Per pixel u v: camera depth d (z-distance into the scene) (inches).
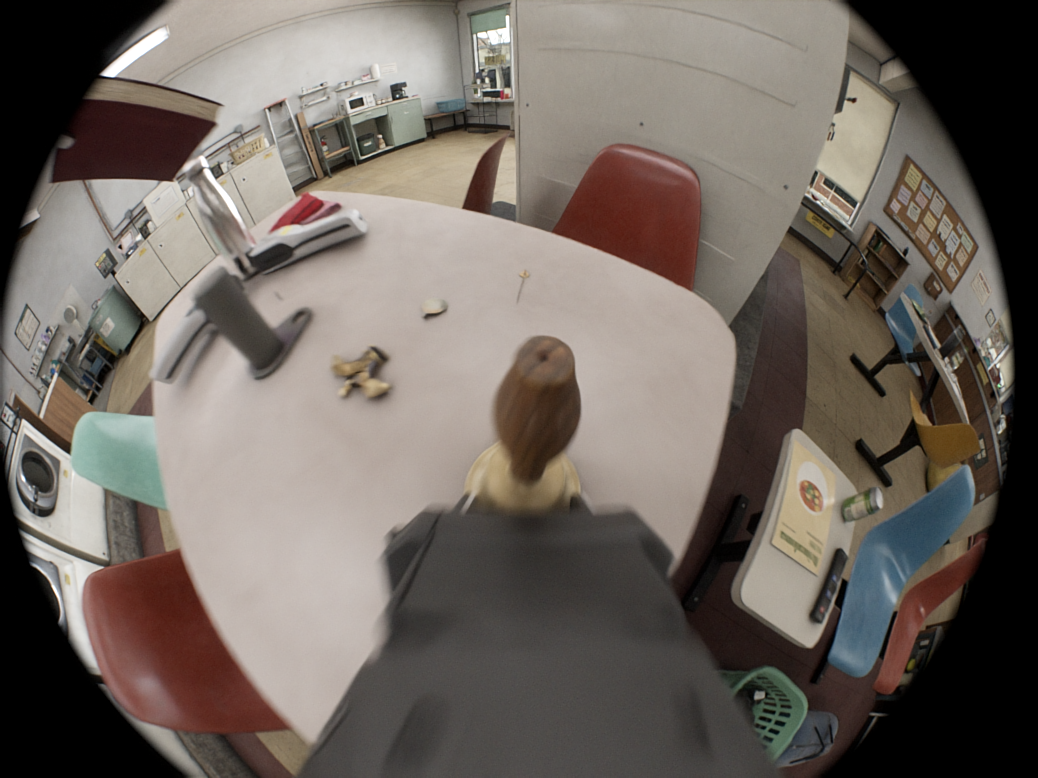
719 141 15.78
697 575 26.63
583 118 23.27
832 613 15.54
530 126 28.19
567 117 24.30
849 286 66.14
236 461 7.97
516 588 2.64
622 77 16.74
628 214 24.66
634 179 21.98
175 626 5.26
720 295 27.00
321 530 6.92
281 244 13.54
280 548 6.44
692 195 19.28
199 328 10.66
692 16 6.87
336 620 5.43
